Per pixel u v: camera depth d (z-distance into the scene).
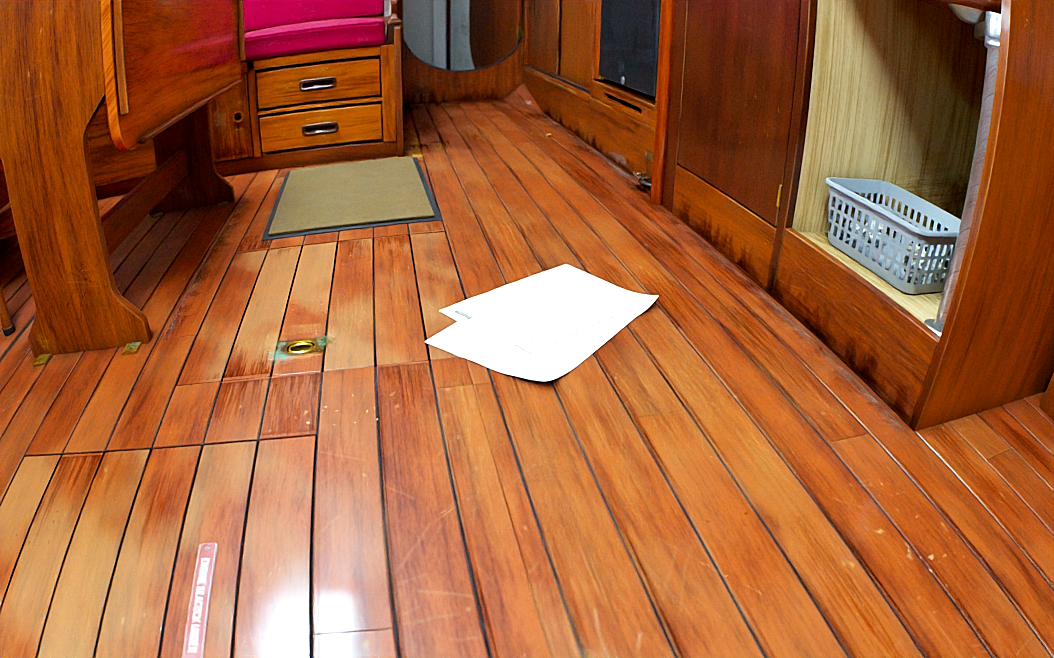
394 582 0.546
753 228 1.106
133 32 0.694
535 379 0.822
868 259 0.887
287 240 1.273
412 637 0.494
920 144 0.985
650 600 0.535
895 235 1.059
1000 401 0.774
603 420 0.766
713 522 0.617
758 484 0.664
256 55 1.591
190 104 1.011
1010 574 0.506
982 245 0.601
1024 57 0.482
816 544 0.582
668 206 1.458
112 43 0.628
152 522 0.579
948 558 0.543
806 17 0.826
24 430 0.683
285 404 0.777
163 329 0.944
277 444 0.709
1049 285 0.678
